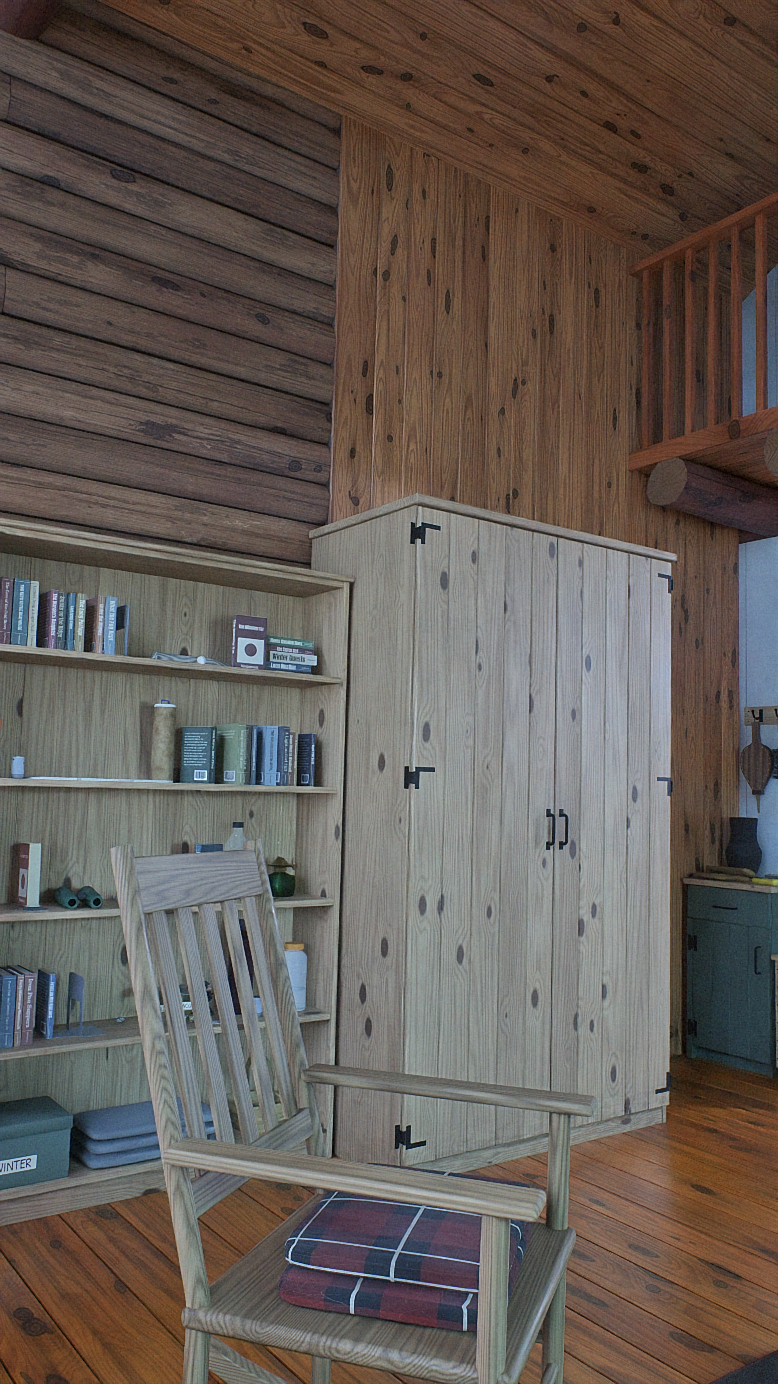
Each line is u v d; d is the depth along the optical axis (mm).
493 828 3335
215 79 3642
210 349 3565
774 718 4988
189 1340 1470
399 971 3137
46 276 3265
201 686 3425
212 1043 1703
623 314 4826
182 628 3397
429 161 4185
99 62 3405
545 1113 3398
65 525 3258
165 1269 2523
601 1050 3569
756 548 5163
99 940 3179
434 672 3230
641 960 3707
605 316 4758
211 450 3561
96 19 3419
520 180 4401
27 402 3193
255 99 3732
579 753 3583
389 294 4028
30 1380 2042
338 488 3838
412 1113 3088
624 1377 2108
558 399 4543
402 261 4075
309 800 3549
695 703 4975
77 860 3153
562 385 4562
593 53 4026
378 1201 1649
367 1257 1467
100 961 3177
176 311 3512
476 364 4273
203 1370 1468
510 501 4346
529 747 3450
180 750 3369
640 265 4808
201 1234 2725
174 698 3367
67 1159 2857
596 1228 2829
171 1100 1535
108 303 3364
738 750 5149
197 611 3432
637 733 3762
